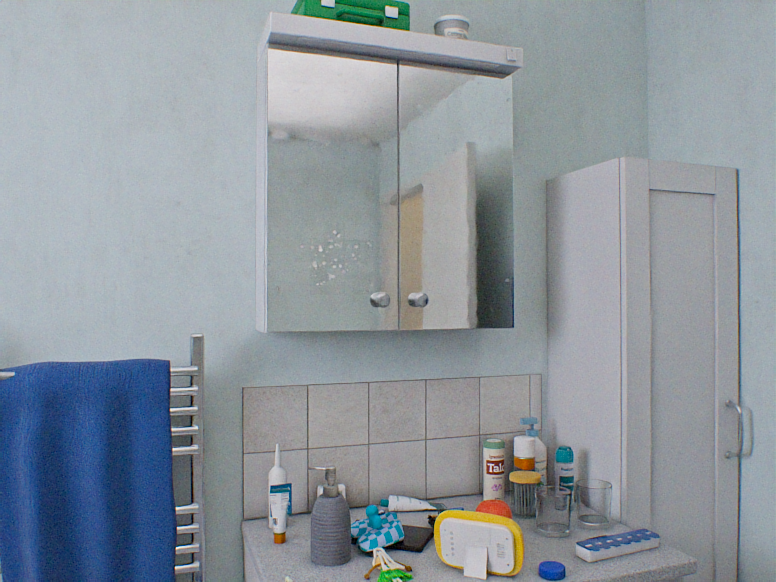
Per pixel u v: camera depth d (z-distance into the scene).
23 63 1.338
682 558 1.234
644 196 1.481
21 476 1.220
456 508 1.517
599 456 1.544
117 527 1.277
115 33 1.400
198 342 1.367
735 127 1.594
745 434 1.566
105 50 1.393
